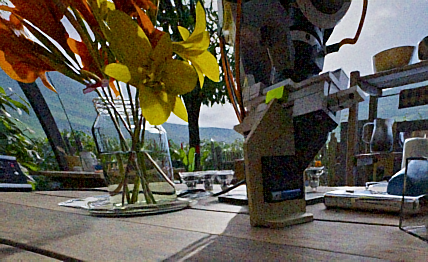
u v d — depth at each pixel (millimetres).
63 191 975
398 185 457
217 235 334
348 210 459
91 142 7986
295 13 363
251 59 526
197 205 581
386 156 1630
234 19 541
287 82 351
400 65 1573
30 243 329
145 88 416
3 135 3323
